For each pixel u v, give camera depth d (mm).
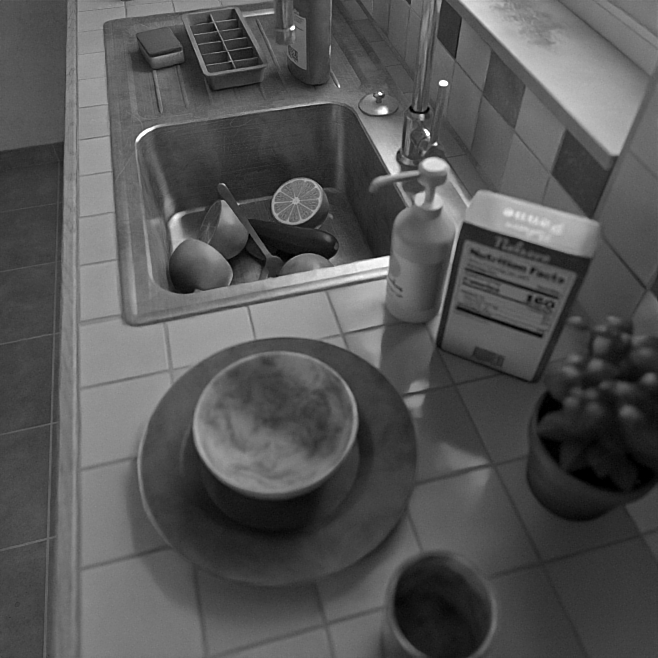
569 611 523
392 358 700
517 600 529
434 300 706
